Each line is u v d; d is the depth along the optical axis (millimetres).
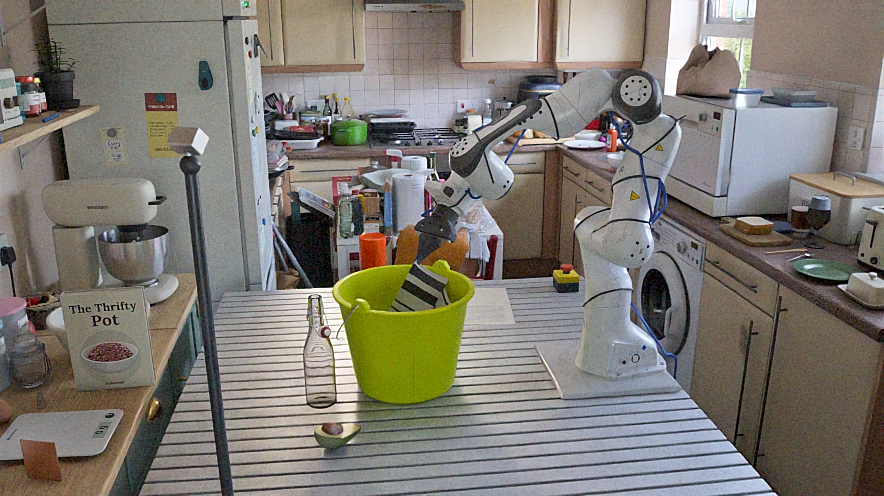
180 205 2484
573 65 4758
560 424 1613
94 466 1367
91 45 2292
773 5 3364
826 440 2204
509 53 4741
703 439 1547
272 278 3009
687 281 3084
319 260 4223
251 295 2370
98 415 1510
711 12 4354
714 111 2892
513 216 4802
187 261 2545
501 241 3393
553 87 4862
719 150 2873
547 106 1728
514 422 1630
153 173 2439
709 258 2876
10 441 1412
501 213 4784
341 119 4885
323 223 4189
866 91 2786
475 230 3442
